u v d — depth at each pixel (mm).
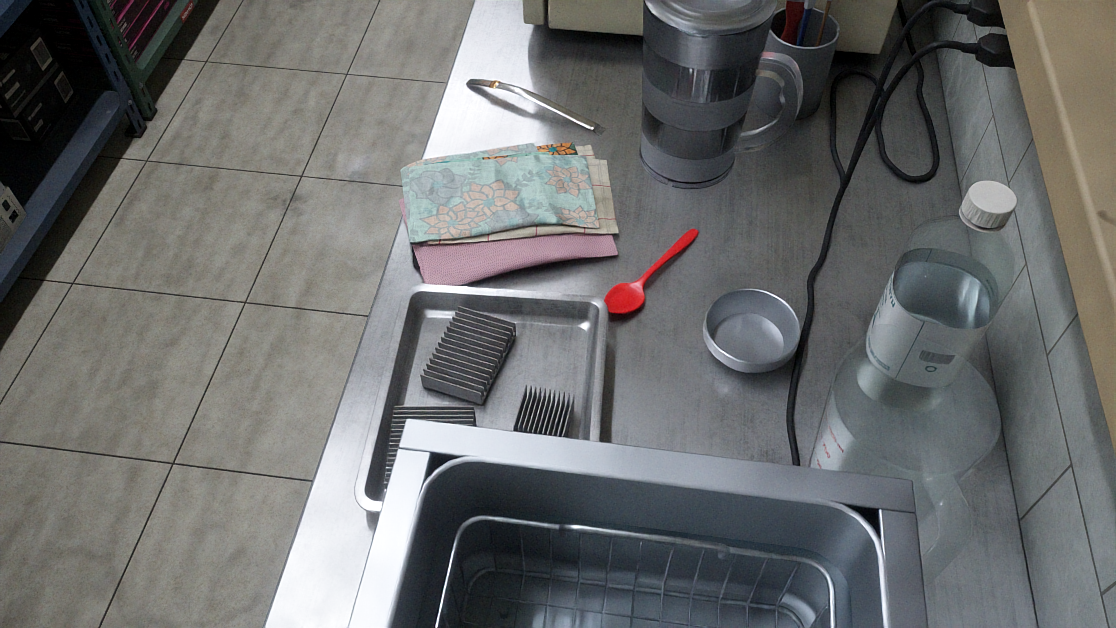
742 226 975
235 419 1833
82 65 2333
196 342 1950
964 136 1010
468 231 944
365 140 2335
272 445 1797
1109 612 616
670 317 901
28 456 1787
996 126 918
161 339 1956
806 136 1060
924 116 1075
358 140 2335
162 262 2089
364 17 2656
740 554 516
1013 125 874
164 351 1937
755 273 935
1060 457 707
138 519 1704
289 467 1767
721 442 816
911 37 1172
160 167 2279
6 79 2017
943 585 735
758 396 845
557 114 1088
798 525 515
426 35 2602
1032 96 290
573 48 1165
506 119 1083
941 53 1130
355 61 2532
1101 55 284
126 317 1993
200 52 2561
